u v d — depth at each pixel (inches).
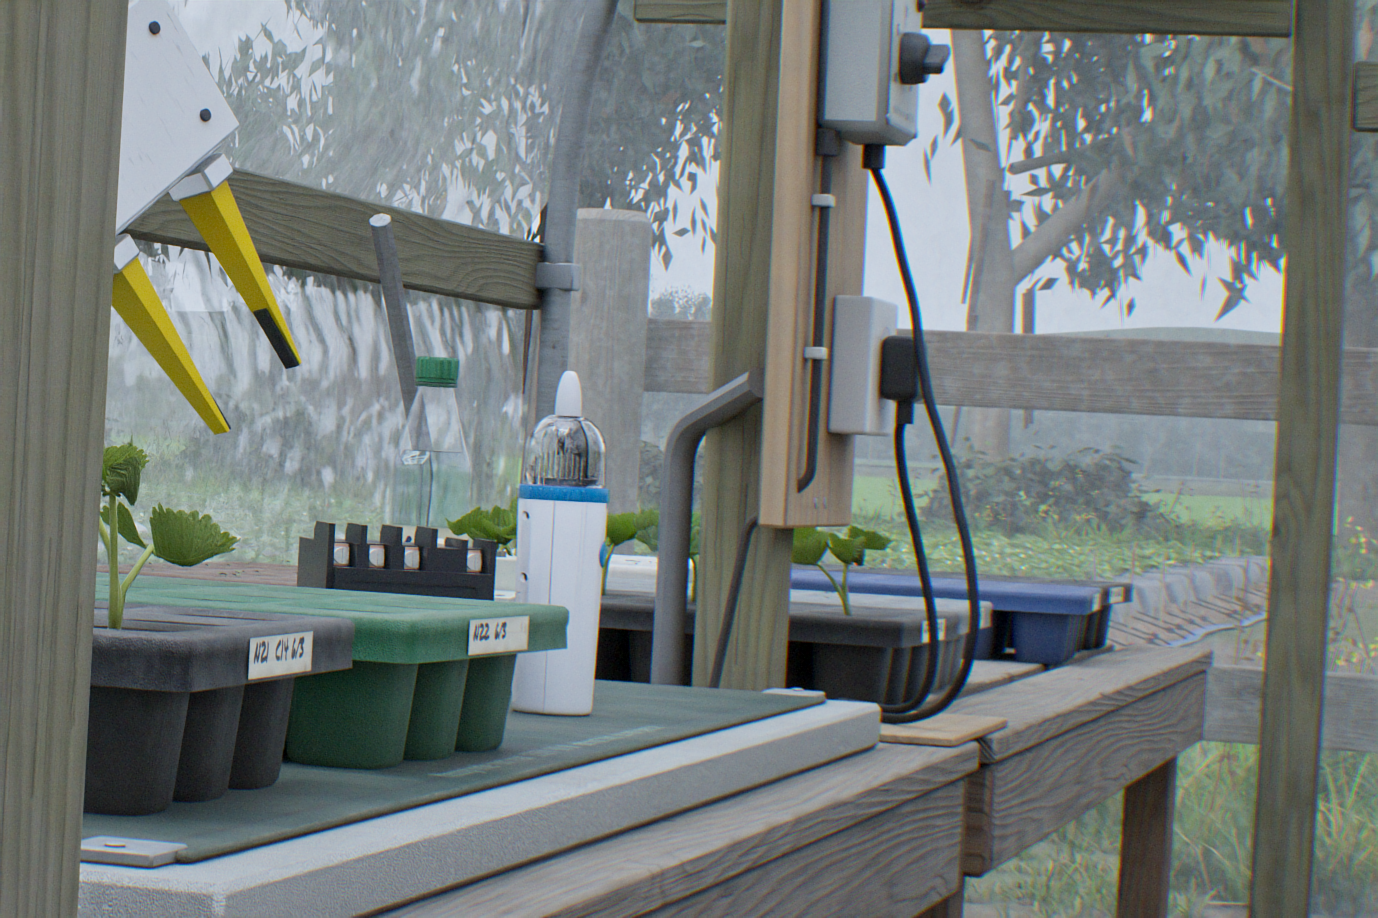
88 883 45.00
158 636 49.22
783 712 79.74
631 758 66.12
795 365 88.14
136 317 69.29
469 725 63.61
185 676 49.18
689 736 71.49
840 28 88.81
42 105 28.10
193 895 44.53
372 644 58.32
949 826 85.75
